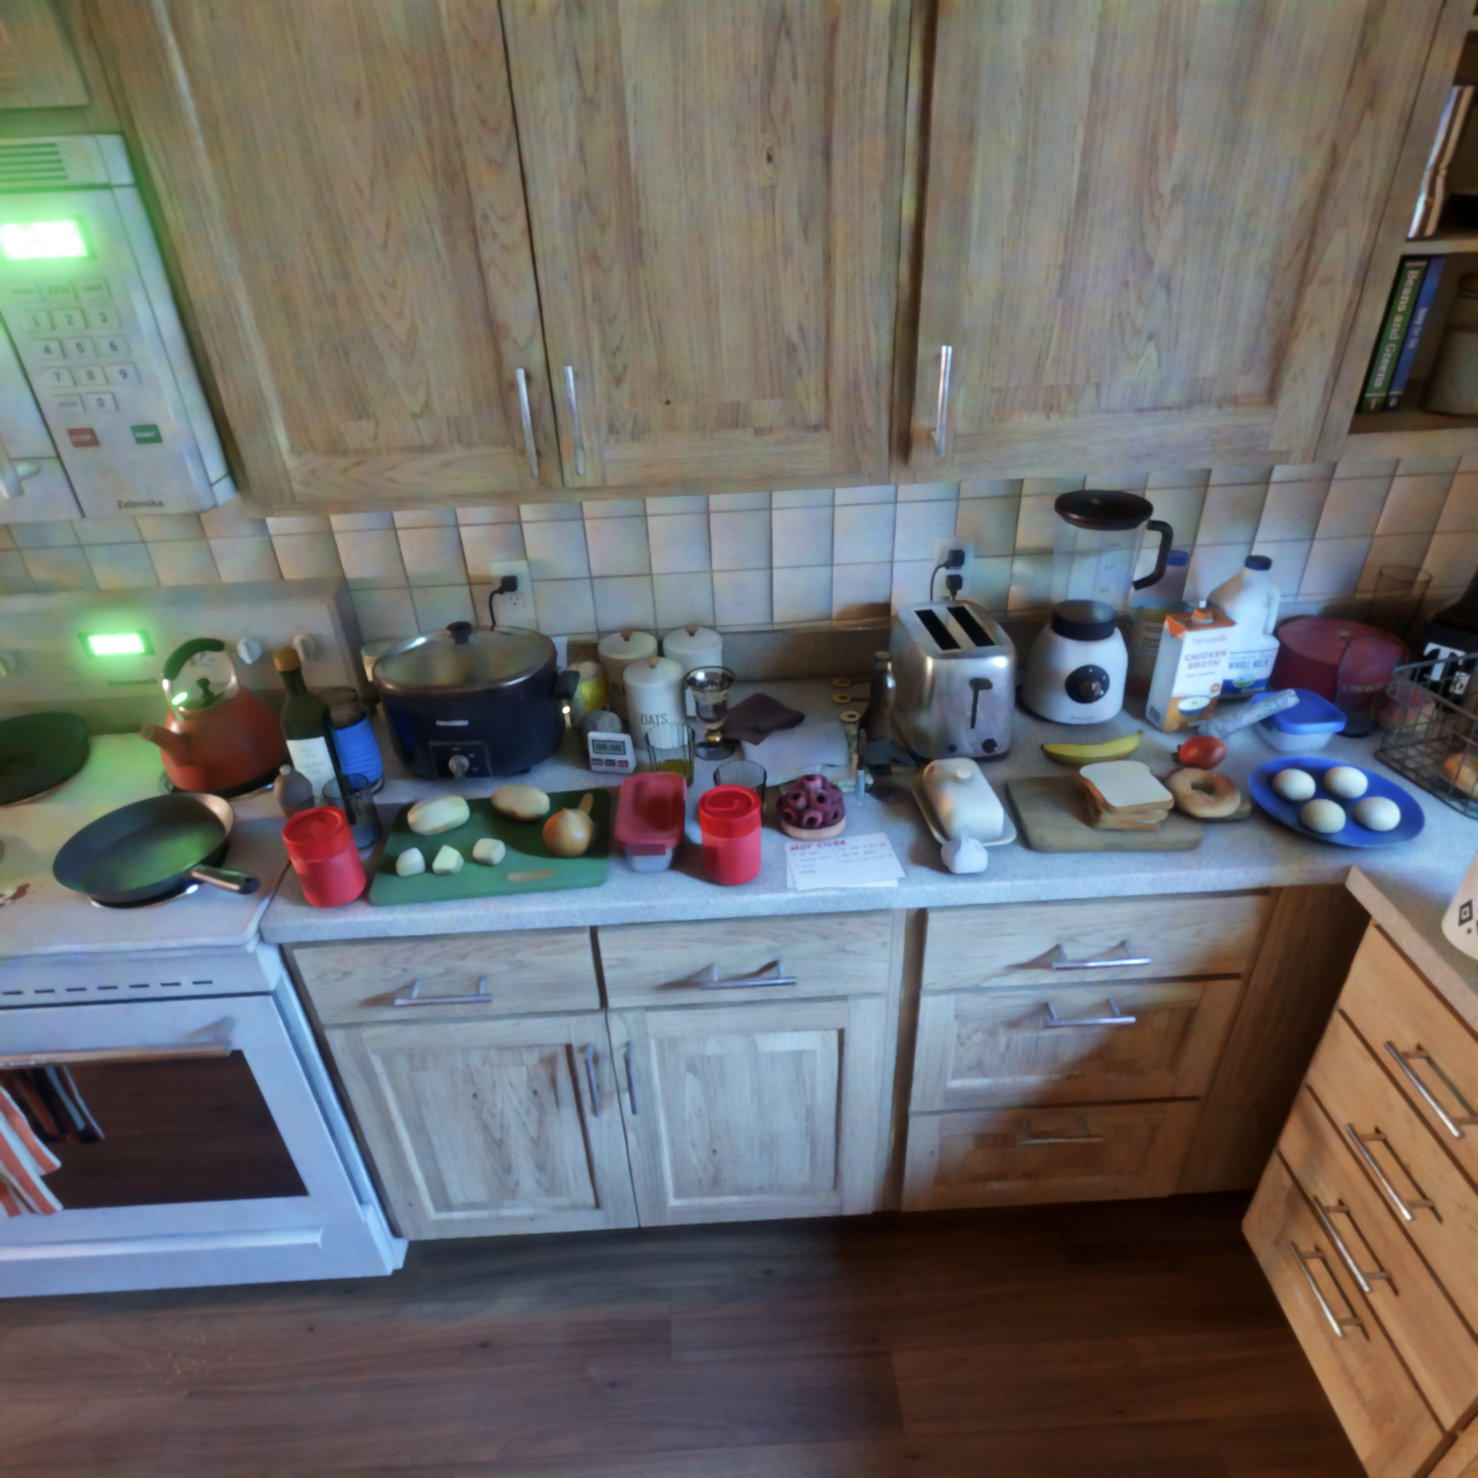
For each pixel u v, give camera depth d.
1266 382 1.265
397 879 1.342
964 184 1.126
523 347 1.204
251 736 1.560
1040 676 1.620
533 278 1.163
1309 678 1.637
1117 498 1.474
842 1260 1.785
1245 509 1.689
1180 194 1.140
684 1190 1.675
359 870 1.317
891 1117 1.612
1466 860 1.296
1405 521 1.712
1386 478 1.668
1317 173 1.138
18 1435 1.595
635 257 1.156
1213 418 1.281
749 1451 1.530
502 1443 1.555
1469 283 1.303
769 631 1.770
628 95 1.069
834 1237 1.824
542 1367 1.650
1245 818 1.394
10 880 1.397
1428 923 1.198
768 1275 1.768
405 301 1.173
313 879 1.274
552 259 1.153
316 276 1.155
